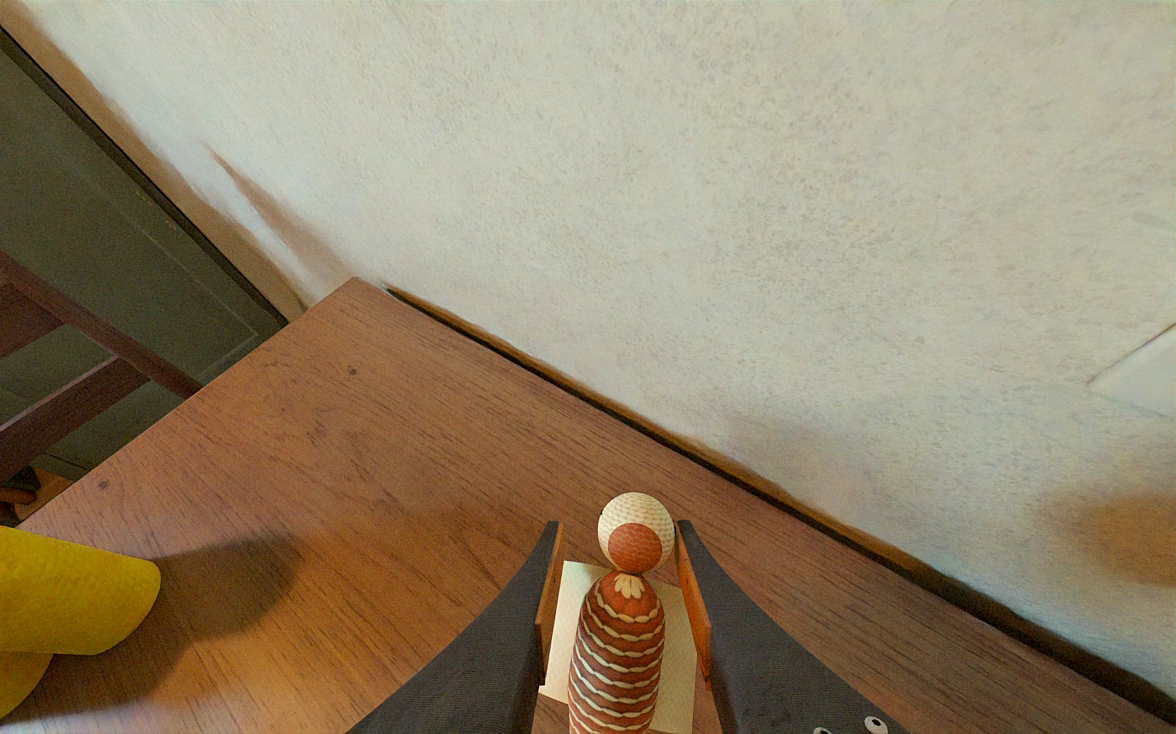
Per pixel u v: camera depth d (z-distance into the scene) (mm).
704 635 80
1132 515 152
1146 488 143
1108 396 126
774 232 158
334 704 233
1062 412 142
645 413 325
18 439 590
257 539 296
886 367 170
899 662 214
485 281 328
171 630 267
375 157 295
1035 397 143
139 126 667
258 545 293
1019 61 94
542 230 240
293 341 413
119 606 260
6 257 531
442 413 340
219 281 1166
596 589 103
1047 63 92
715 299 199
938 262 132
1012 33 92
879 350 166
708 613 83
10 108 789
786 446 247
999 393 150
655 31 134
